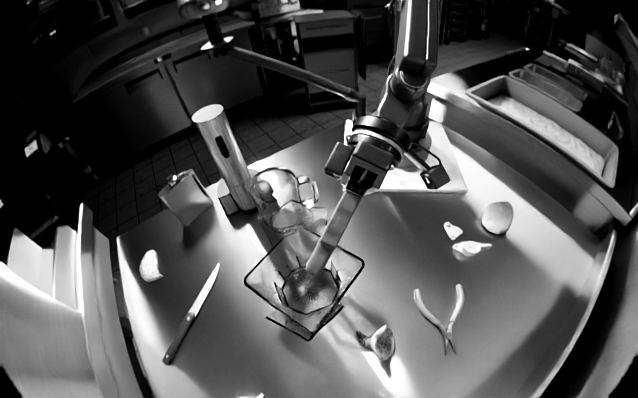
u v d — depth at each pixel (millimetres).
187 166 1998
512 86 751
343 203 260
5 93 1201
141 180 1962
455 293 406
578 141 589
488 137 667
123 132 1825
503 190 543
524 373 280
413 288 426
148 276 476
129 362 381
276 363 363
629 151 451
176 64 1764
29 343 160
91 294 391
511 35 4448
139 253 530
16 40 947
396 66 254
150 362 362
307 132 2111
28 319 188
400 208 545
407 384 318
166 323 416
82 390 203
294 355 371
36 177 1871
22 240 368
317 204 576
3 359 73
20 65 1192
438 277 432
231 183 492
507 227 461
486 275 417
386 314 402
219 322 416
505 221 469
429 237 490
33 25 1029
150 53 1595
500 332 342
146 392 411
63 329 256
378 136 254
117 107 1666
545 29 3430
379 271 456
